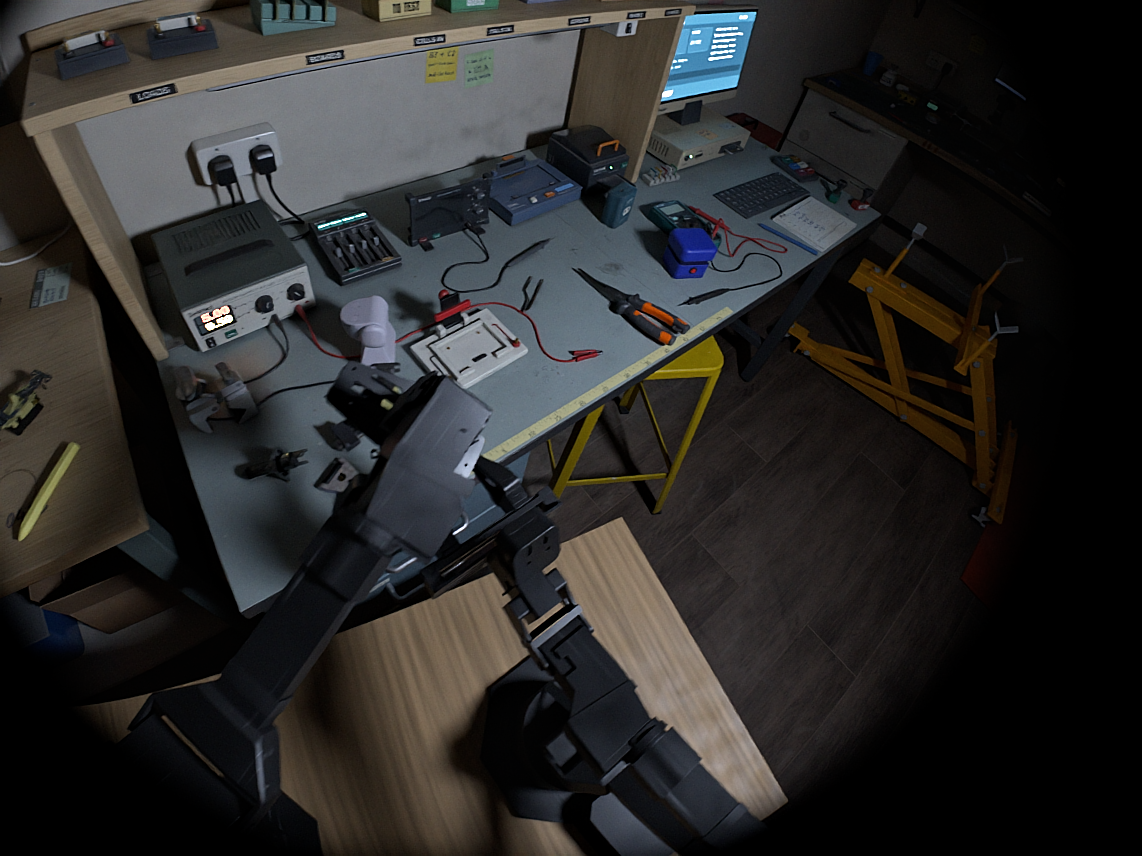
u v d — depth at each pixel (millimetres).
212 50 586
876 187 1946
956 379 1940
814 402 1801
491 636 682
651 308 909
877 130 1858
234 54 579
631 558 774
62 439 532
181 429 688
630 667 665
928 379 1684
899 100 1980
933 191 2252
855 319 2139
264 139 876
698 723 617
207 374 756
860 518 1491
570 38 1186
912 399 1620
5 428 530
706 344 1068
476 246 1023
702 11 1159
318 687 616
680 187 1253
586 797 546
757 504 1509
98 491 498
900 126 1765
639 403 1739
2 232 724
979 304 1534
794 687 1153
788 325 1602
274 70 585
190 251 795
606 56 1147
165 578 648
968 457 1590
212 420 704
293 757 555
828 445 1675
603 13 823
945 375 1951
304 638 295
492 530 477
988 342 1229
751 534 1441
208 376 754
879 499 1540
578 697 386
